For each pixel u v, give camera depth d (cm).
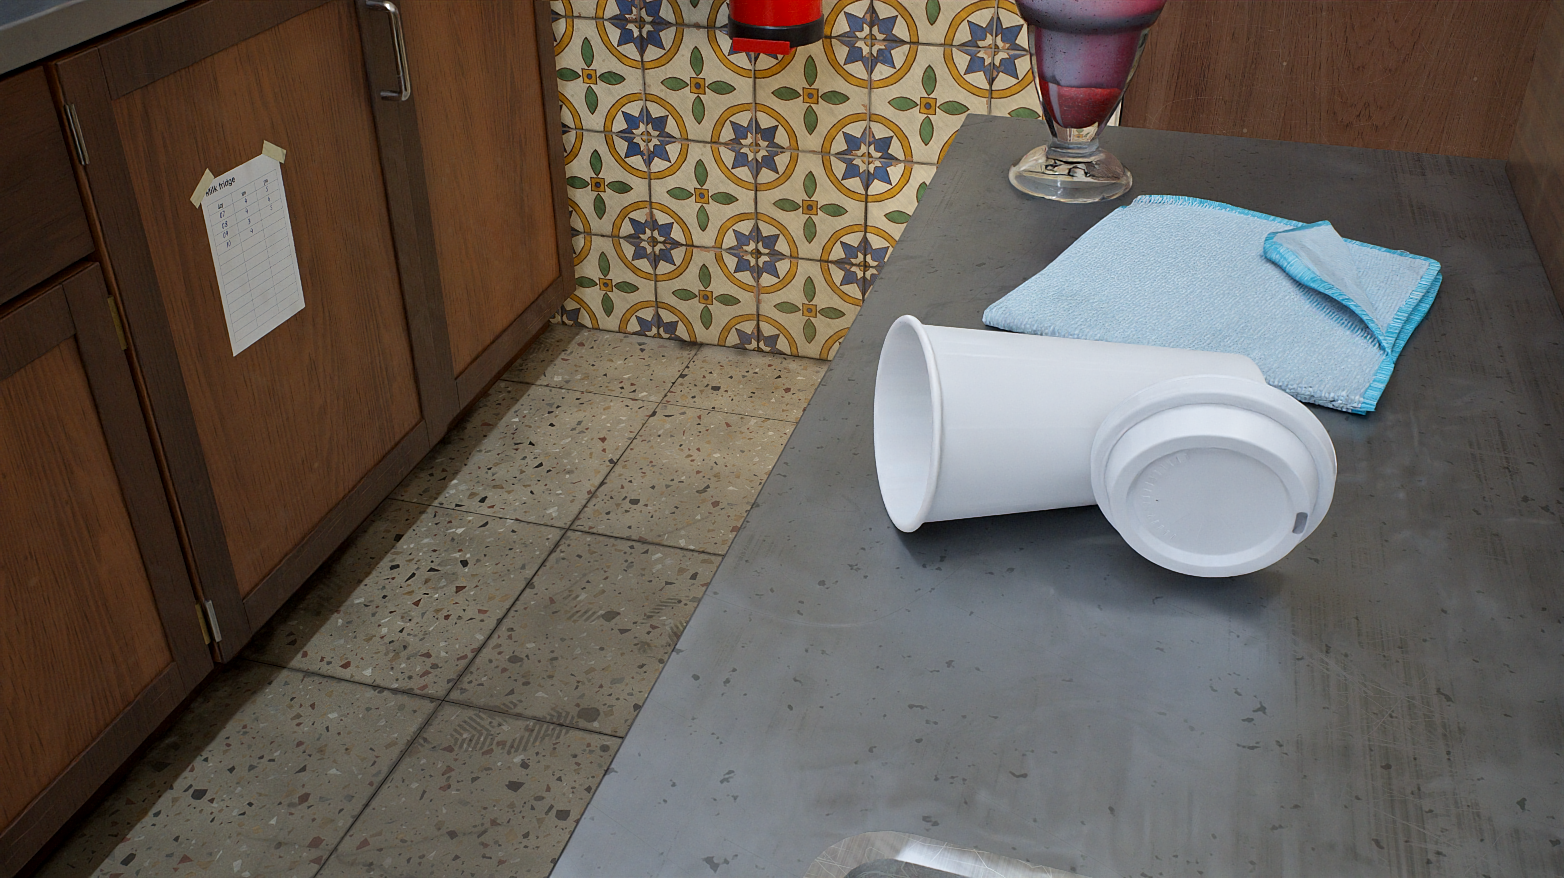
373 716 180.2
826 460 64.3
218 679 186.4
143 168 147.6
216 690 184.5
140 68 144.3
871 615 54.7
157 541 158.9
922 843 39.7
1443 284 79.8
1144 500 54.4
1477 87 207.4
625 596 201.1
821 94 234.8
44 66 134.4
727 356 262.6
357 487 196.6
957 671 51.9
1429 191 91.8
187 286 157.0
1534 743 48.6
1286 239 79.5
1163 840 45.0
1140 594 55.8
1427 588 56.0
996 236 85.9
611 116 247.8
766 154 243.2
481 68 216.7
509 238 234.3
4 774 142.3
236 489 170.9
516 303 240.4
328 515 190.7
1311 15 208.7
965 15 221.5
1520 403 68.4
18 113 131.3
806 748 48.5
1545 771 47.5
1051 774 47.4
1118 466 53.6
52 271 138.1
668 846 44.8
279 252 172.3
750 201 248.6
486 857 160.3
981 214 88.8
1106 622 54.3
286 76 168.7
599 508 220.0
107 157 141.6
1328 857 44.3
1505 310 77.0
